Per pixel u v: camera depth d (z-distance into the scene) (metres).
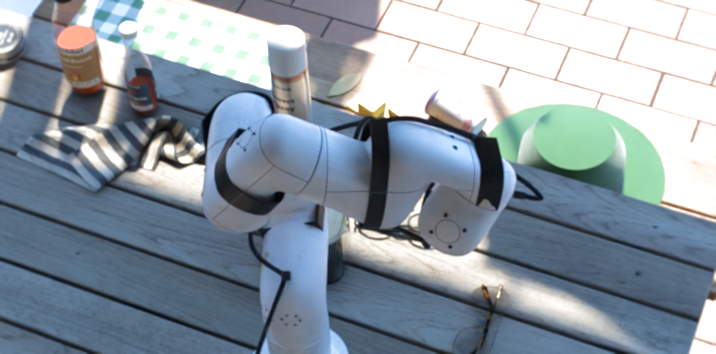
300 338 1.709
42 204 2.101
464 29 3.322
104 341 1.949
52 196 2.110
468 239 1.536
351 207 1.500
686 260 2.002
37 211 2.094
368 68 2.644
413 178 1.484
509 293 1.976
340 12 3.370
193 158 2.140
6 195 2.114
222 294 1.991
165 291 1.997
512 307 1.961
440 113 2.515
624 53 3.257
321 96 2.604
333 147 1.477
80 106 2.221
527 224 2.049
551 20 3.331
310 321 1.685
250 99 1.585
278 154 1.450
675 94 3.174
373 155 1.474
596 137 2.381
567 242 2.027
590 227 2.042
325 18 3.359
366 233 2.049
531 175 2.105
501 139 2.520
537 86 3.203
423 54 3.276
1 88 2.250
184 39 2.693
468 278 1.994
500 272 1.999
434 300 1.973
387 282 1.994
